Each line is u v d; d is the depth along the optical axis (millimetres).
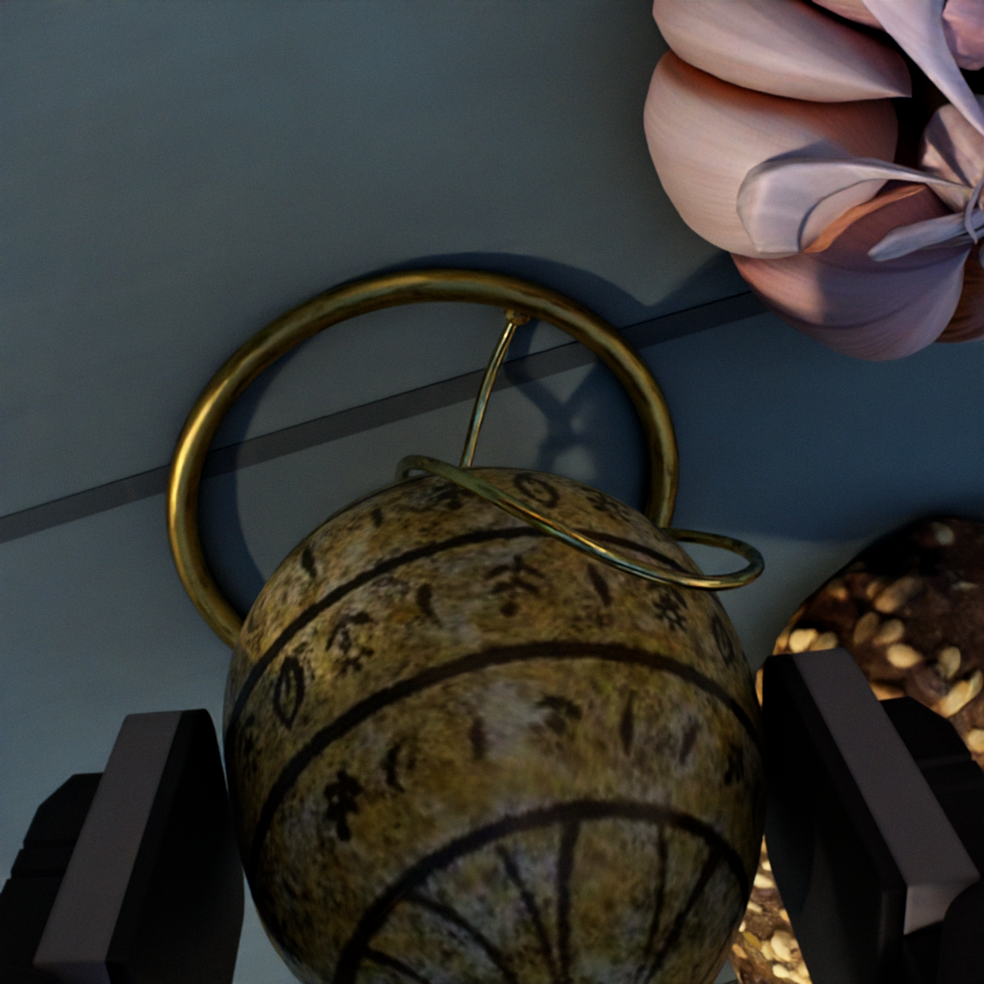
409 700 100
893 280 120
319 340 145
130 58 125
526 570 107
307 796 100
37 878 100
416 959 95
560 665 101
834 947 98
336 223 138
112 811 101
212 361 144
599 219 143
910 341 125
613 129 138
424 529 112
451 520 113
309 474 153
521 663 100
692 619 111
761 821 109
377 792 97
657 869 96
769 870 175
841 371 159
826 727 104
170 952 95
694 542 130
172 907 97
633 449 160
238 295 140
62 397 143
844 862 94
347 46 128
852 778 97
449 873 94
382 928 96
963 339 136
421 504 115
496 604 104
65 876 93
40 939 92
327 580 112
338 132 133
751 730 110
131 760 108
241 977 199
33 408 143
